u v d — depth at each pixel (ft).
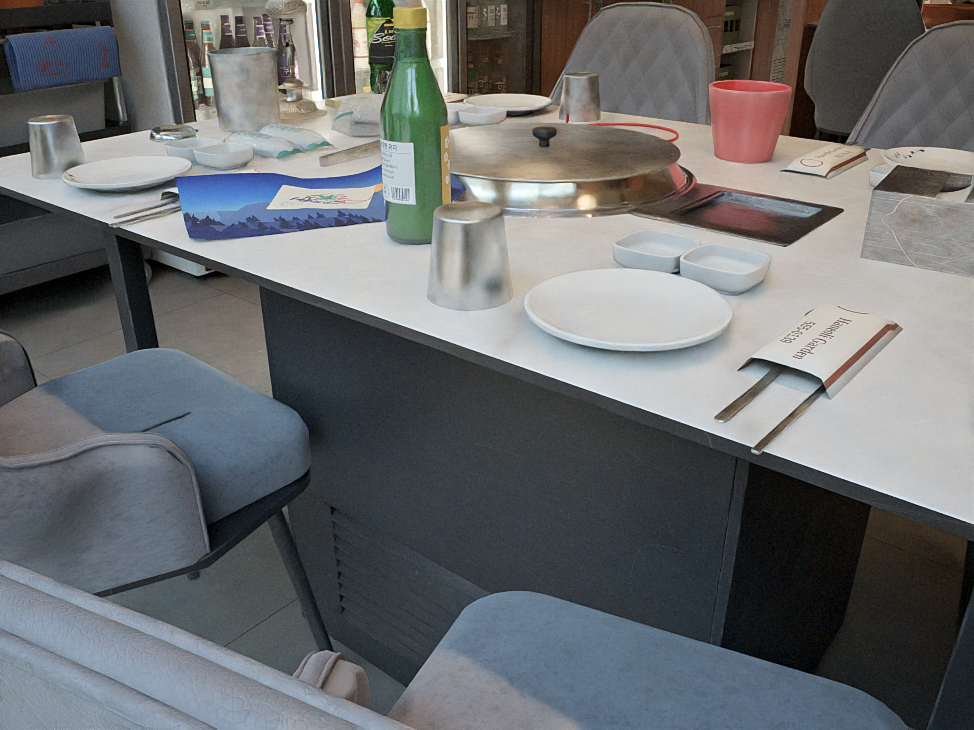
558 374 1.923
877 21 9.427
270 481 3.428
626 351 2.029
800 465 1.593
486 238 2.207
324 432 3.718
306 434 3.575
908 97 4.839
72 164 3.637
